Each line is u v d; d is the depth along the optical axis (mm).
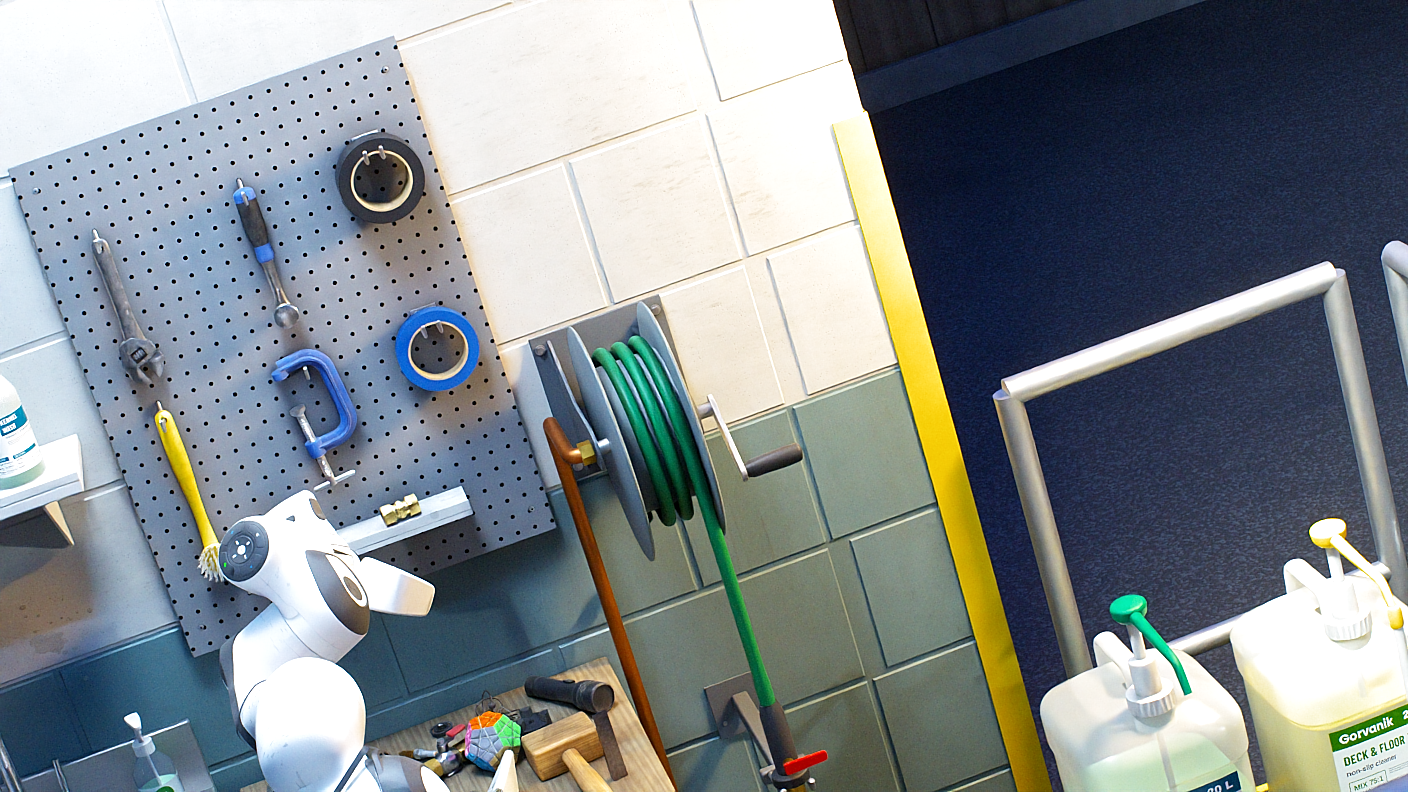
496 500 4060
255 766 4123
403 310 3950
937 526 4252
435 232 3928
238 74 3829
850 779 4343
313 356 3919
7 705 4013
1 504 3721
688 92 3976
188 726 4065
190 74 3815
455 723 4120
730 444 3846
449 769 3964
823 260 4091
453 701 4162
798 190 4052
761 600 4223
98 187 3806
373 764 2816
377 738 4152
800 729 4299
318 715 2839
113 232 3829
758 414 4140
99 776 4057
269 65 3835
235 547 3133
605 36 3926
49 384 3894
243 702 3005
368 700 4132
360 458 3998
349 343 3946
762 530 4191
